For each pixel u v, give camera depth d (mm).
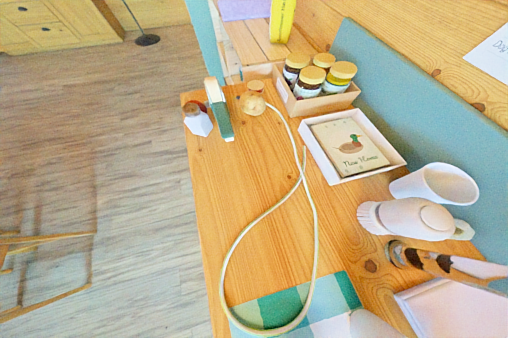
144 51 2209
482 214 271
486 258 283
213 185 354
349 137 373
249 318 248
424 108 304
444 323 236
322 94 440
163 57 2136
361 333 214
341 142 366
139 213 1163
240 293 263
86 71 1992
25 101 1735
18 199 1215
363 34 375
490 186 252
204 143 408
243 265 282
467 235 274
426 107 301
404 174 365
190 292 944
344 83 392
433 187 312
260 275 275
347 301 257
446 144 289
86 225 1124
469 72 251
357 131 382
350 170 332
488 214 264
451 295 252
